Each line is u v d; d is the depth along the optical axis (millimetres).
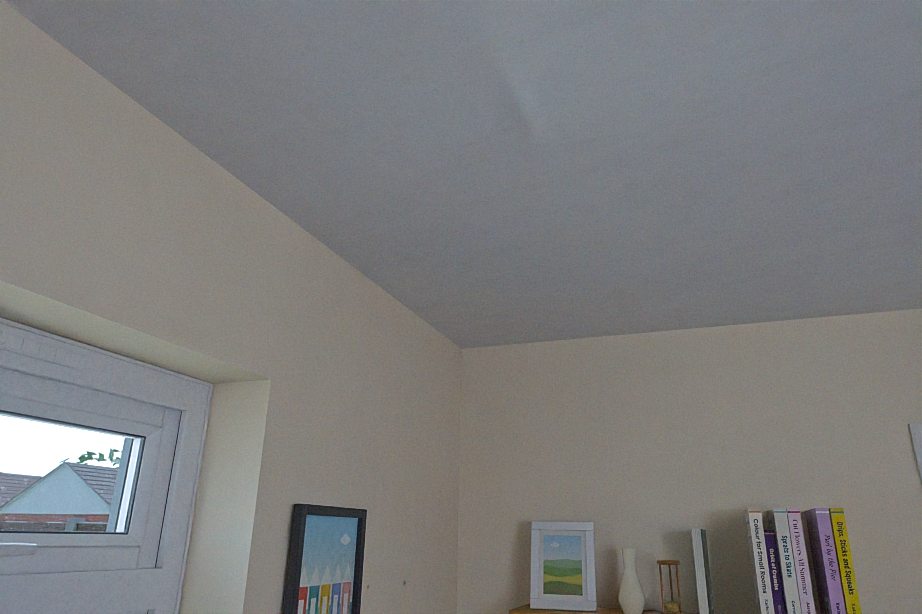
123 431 1017
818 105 889
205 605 1030
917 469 1536
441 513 1780
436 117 930
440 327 1865
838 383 1655
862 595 1494
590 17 746
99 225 829
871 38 770
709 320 1763
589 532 1662
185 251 968
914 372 1603
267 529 1079
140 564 1007
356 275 1463
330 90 878
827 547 1382
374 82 860
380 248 1358
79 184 808
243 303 1082
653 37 774
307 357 1244
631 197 1137
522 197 1144
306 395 1227
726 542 1628
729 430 1711
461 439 1972
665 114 914
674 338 1842
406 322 1693
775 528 1444
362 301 1477
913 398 1586
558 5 730
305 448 1206
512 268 1447
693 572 1632
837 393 1649
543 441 1880
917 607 1452
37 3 741
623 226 1243
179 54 817
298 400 1201
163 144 949
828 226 1228
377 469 1461
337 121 943
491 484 1893
